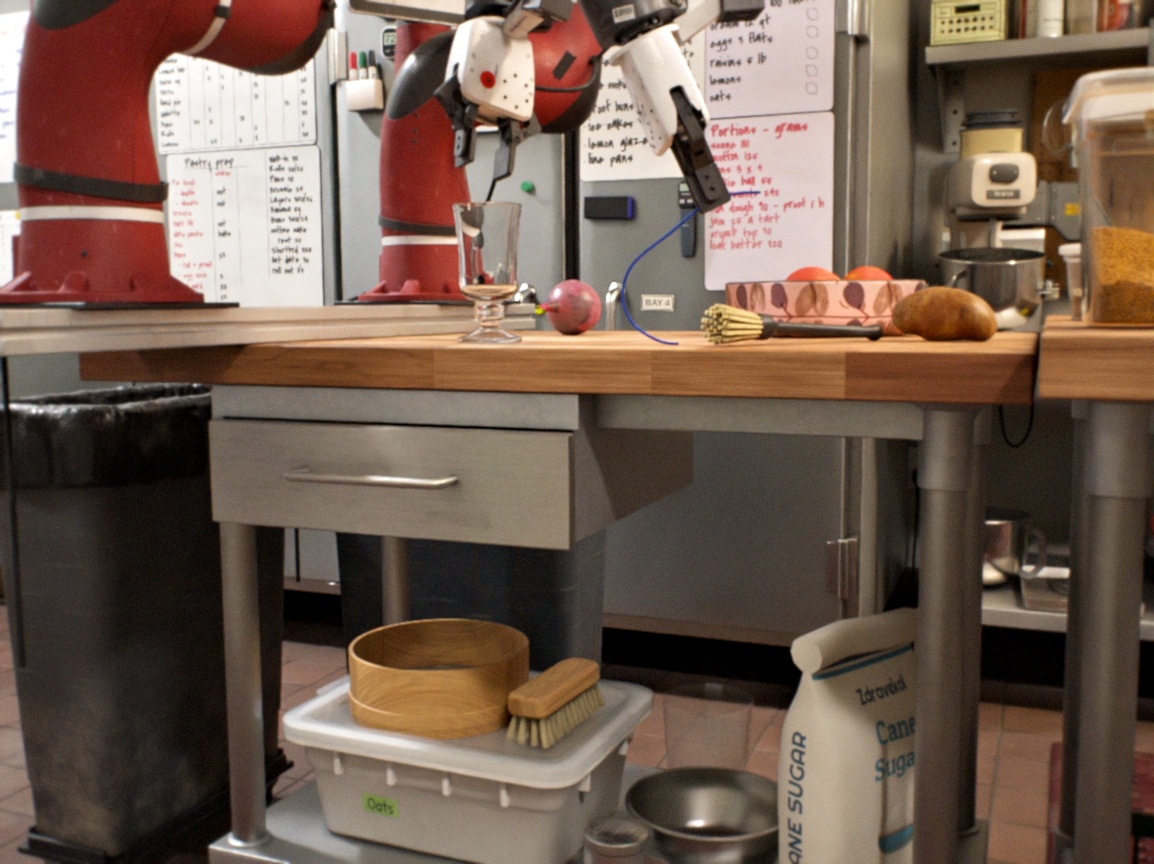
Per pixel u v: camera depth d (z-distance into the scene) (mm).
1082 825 936
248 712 1401
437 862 1374
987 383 975
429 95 1572
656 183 2561
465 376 1165
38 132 1093
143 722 1797
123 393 2015
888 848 1188
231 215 3042
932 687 1078
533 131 1381
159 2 1081
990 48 2868
